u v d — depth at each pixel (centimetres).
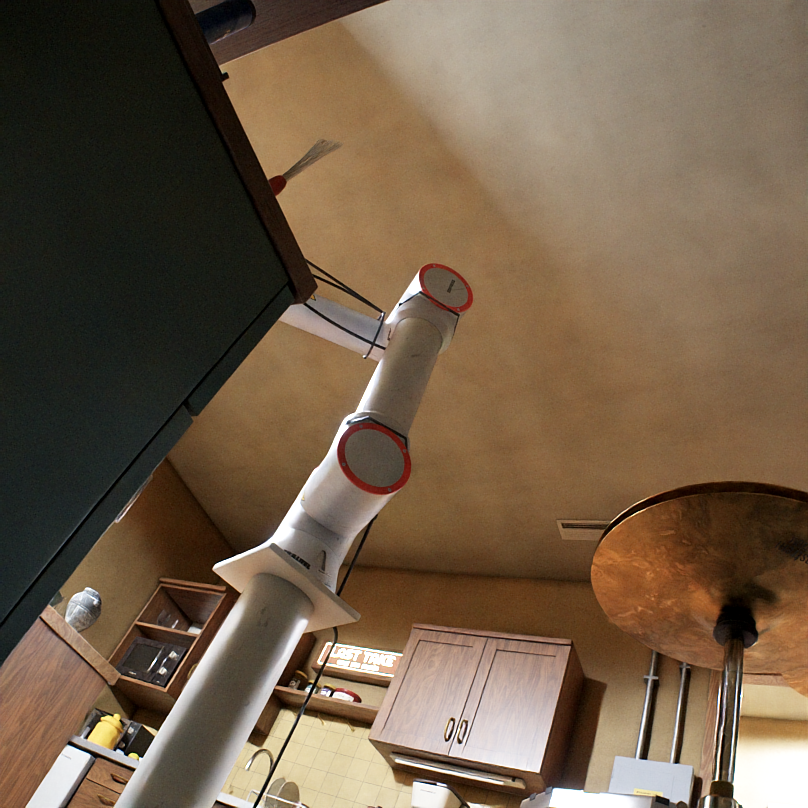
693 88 198.3
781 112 192.9
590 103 212.9
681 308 248.8
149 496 431.2
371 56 227.4
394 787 316.8
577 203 237.1
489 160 238.2
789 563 64.3
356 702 341.1
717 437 280.5
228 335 56.3
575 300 263.0
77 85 43.5
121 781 300.2
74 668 197.9
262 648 91.8
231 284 56.8
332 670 378.2
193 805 77.4
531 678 305.5
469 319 286.9
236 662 89.2
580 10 195.3
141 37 48.4
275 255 61.9
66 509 42.2
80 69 43.7
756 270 228.5
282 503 430.1
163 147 50.5
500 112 225.4
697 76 195.6
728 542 65.6
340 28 224.2
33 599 39.8
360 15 219.0
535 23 202.4
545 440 316.4
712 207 220.3
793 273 224.0
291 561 95.9
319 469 103.9
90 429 44.2
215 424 400.2
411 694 320.4
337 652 387.1
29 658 184.9
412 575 424.5
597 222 239.0
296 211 281.3
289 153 264.1
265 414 376.9
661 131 210.5
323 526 106.1
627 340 266.2
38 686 186.4
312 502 105.1
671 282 243.5
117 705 395.8
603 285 254.5
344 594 431.1
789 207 210.4
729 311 242.3
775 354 246.3
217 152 55.6
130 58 47.5
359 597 424.8
